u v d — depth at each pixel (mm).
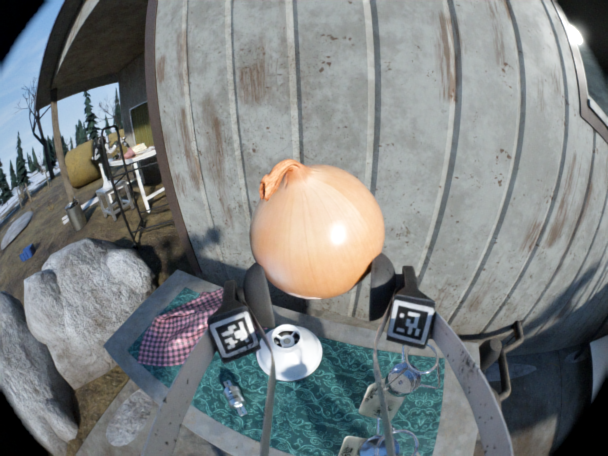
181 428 635
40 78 854
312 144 663
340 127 605
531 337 638
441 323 71
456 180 544
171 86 714
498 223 540
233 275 1170
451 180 552
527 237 496
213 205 956
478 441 231
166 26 556
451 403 226
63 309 687
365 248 104
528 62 238
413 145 551
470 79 382
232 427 233
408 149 562
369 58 471
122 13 893
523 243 512
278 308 449
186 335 361
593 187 232
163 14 520
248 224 937
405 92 484
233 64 603
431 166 558
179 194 1013
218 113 716
